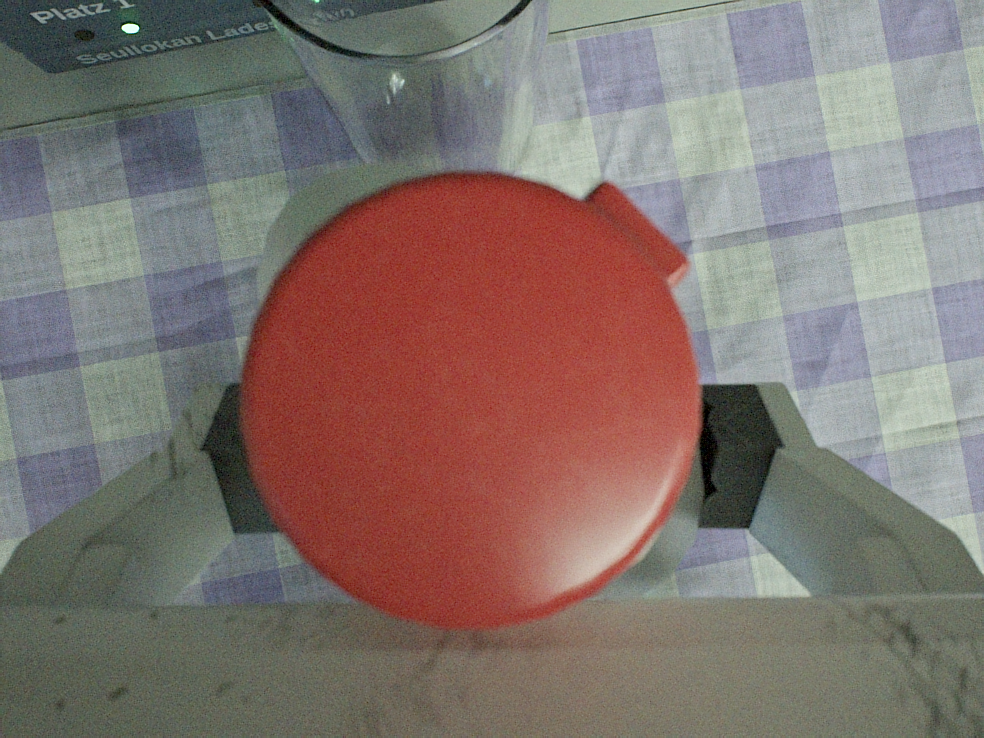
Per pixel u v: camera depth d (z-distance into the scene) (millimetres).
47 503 288
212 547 110
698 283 294
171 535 101
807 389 295
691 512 100
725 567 294
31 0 235
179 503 101
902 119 296
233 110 290
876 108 296
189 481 101
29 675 67
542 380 52
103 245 289
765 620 74
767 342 294
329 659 69
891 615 75
